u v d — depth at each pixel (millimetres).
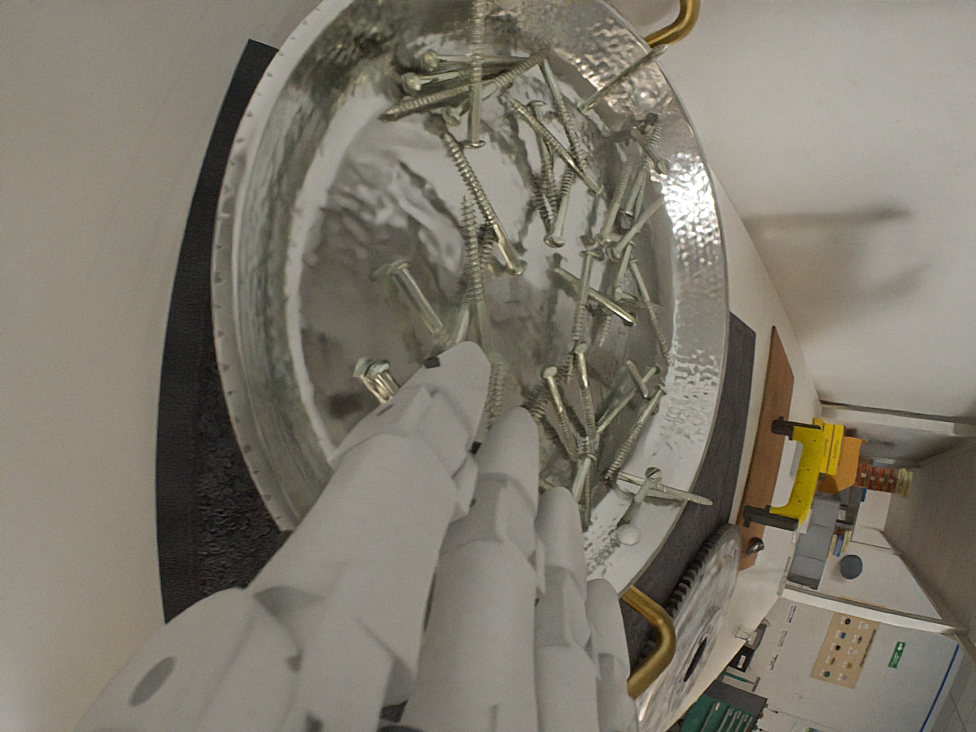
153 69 73
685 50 215
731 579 385
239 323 66
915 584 3631
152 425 85
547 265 163
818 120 223
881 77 160
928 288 345
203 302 88
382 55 102
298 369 102
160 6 68
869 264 363
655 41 156
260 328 82
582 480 171
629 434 201
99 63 63
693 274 222
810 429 438
